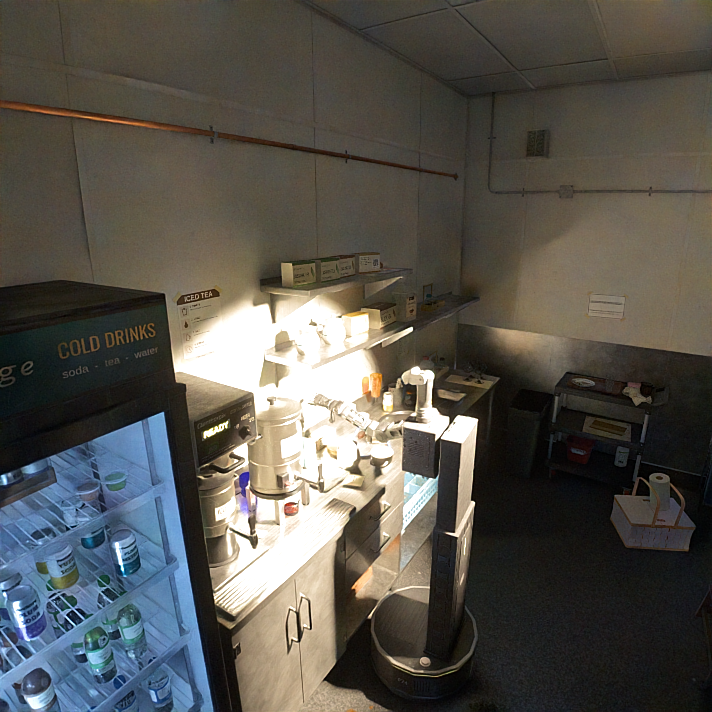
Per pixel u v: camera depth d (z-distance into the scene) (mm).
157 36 1540
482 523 3301
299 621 1786
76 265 1448
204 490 1534
